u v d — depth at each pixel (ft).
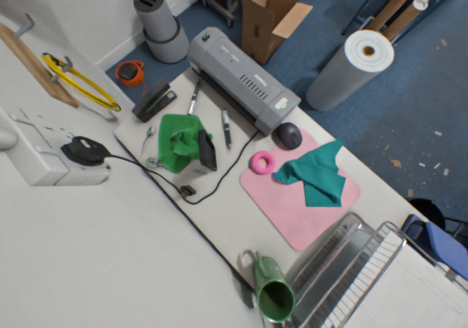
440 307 0.890
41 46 1.954
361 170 1.360
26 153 0.580
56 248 0.484
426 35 4.915
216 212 1.303
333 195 1.278
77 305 0.423
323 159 1.322
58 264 0.458
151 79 4.677
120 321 0.469
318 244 1.257
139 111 1.299
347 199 1.305
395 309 0.890
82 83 2.110
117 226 0.731
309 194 1.305
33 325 0.345
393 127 4.385
